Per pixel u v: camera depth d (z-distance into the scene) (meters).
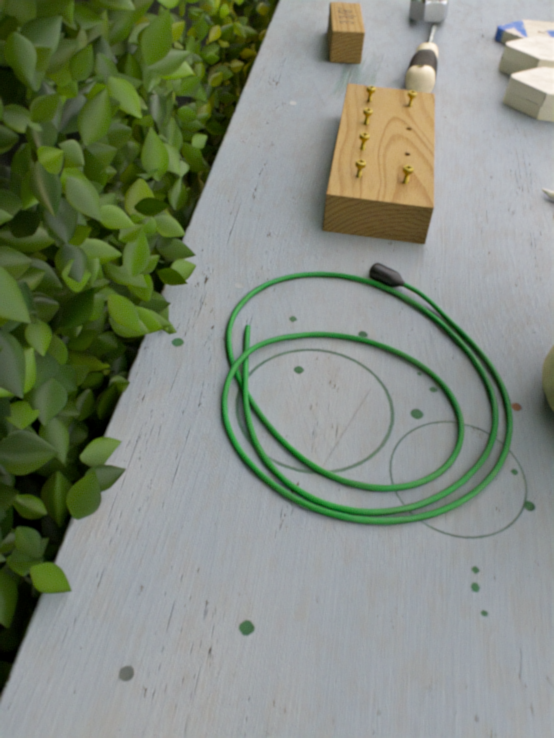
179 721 0.339
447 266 0.580
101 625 0.369
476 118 0.748
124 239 0.461
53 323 0.435
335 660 0.362
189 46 0.787
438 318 0.531
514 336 0.528
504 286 0.566
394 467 0.444
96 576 0.387
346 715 0.344
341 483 0.433
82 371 0.423
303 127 0.719
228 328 0.514
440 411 0.476
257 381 0.487
